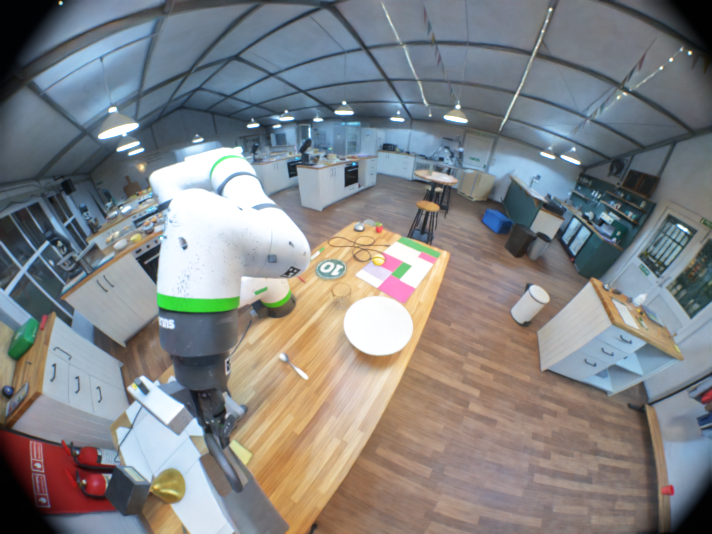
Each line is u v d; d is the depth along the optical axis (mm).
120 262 991
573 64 956
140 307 1248
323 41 2134
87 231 1838
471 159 5143
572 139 2530
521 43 1144
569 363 1049
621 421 633
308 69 3144
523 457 755
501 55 1534
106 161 2939
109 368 745
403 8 1233
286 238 259
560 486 487
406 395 1238
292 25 1674
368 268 985
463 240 3082
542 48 1034
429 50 2005
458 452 883
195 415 159
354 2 1224
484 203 5012
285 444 378
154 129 4044
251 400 460
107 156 2890
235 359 557
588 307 991
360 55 2512
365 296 838
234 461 178
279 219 277
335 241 1174
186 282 138
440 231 3270
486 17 994
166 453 254
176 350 129
